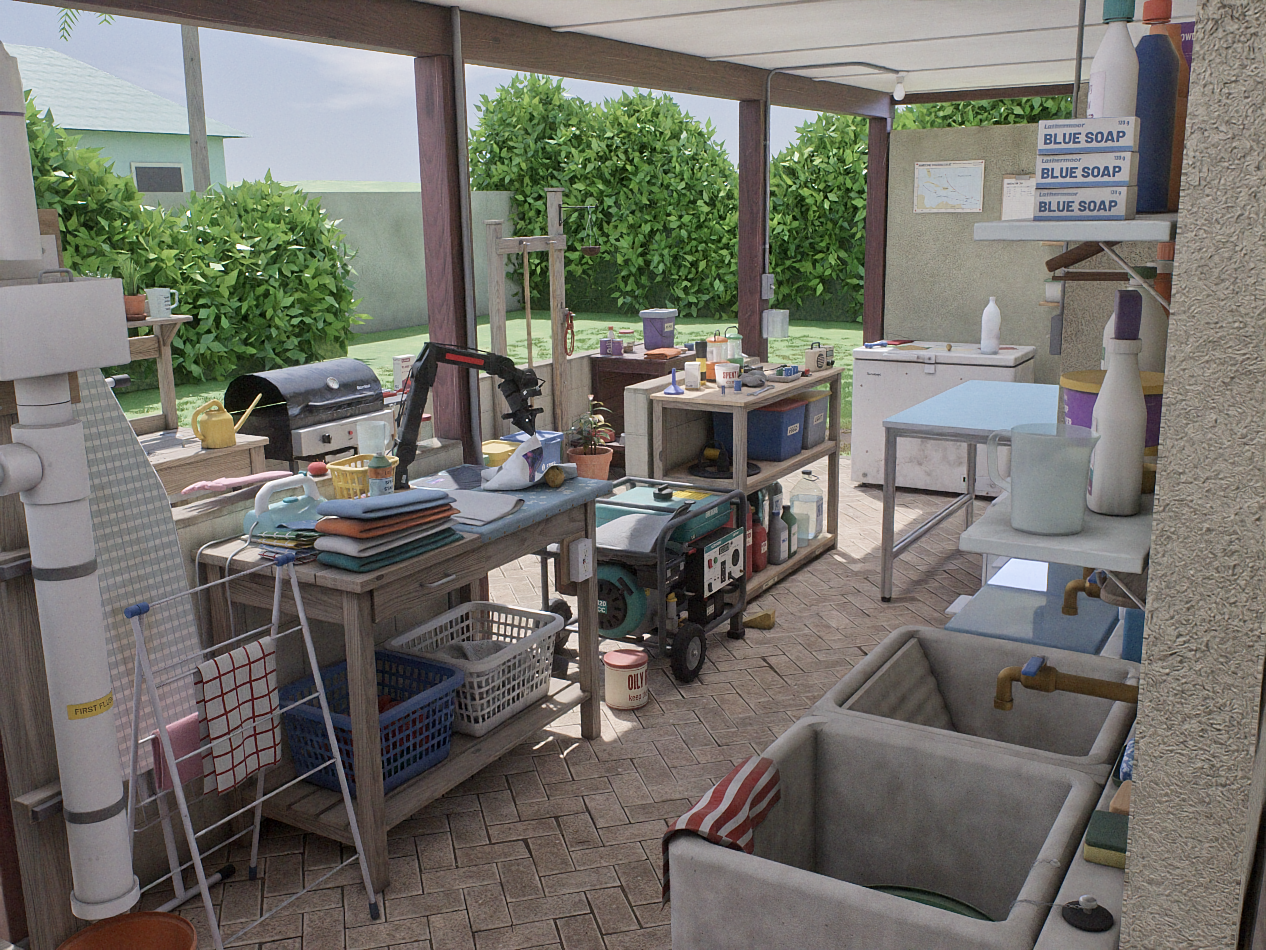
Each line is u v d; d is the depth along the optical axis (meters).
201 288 12.121
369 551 2.975
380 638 3.887
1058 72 6.428
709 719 4.152
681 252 18.057
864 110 7.125
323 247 13.554
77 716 2.345
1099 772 1.890
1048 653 2.388
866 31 4.654
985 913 1.924
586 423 7.205
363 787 3.083
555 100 19.194
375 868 3.122
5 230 2.163
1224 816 1.297
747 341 6.194
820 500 5.995
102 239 11.189
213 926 2.637
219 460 4.775
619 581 4.404
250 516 3.245
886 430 5.154
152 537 3.002
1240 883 1.303
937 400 5.623
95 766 2.379
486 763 3.505
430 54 3.864
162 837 3.224
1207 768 1.296
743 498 4.830
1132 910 1.370
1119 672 2.316
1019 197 7.145
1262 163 1.157
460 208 4.030
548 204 7.410
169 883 3.210
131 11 2.938
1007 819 1.937
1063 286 3.786
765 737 4.007
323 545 2.983
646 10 4.034
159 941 2.642
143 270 11.551
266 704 2.838
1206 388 1.223
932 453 7.099
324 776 3.325
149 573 2.989
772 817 1.943
